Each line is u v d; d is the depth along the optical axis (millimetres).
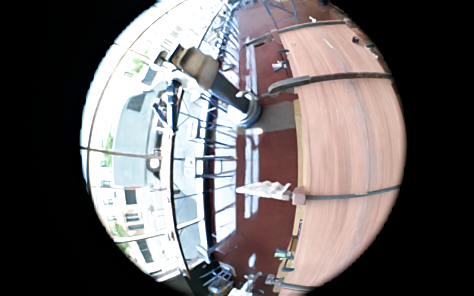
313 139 464
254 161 1772
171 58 602
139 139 3409
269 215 1472
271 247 1310
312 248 338
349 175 341
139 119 3406
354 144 347
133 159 3097
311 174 444
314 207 403
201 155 2234
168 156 1313
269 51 1941
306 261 322
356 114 348
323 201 386
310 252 334
